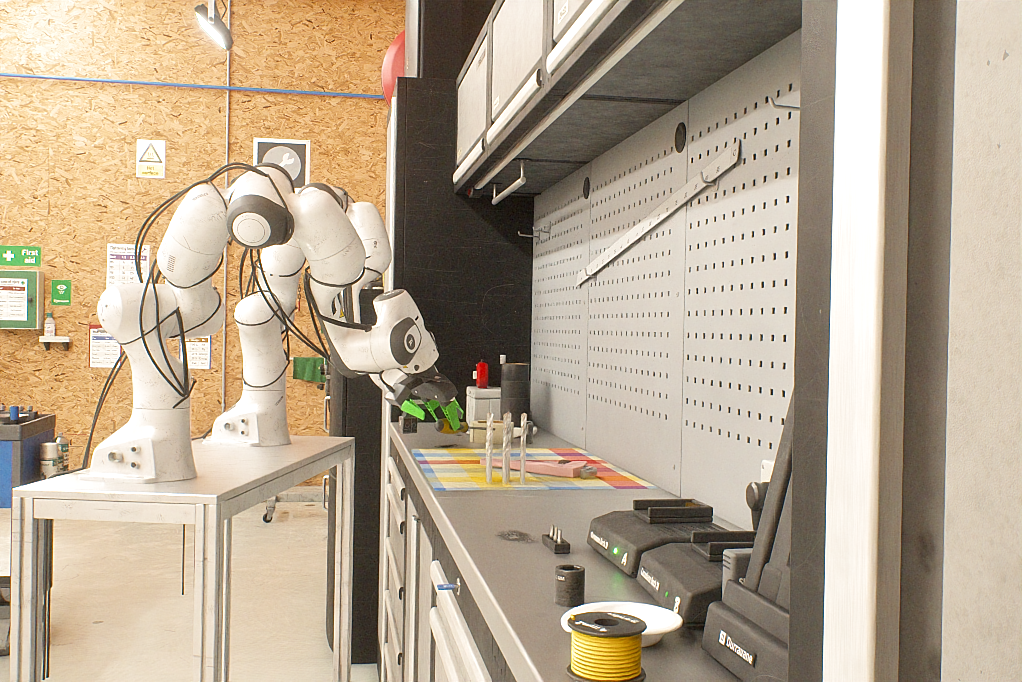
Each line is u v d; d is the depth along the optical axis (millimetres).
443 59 3218
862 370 328
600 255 2334
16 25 7372
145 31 7523
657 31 1382
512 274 3139
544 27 1788
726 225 1597
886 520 356
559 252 2778
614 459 2205
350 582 2813
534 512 1618
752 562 925
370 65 7805
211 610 1833
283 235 1861
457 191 3047
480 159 2551
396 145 3077
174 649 3844
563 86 1704
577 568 1092
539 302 3037
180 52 7566
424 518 1939
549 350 2885
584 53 1500
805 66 393
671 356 1841
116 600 4503
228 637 2851
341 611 2798
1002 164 276
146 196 7538
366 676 3586
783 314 1390
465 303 3115
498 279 3132
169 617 4258
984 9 285
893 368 355
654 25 1323
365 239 2530
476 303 3121
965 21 294
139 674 3566
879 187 324
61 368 7453
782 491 915
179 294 2013
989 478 279
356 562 3697
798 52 1359
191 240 1893
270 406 2601
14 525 1869
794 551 395
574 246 2606
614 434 2208
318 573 5055
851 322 333
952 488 296
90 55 7460
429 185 3095
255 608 4415
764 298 1452
